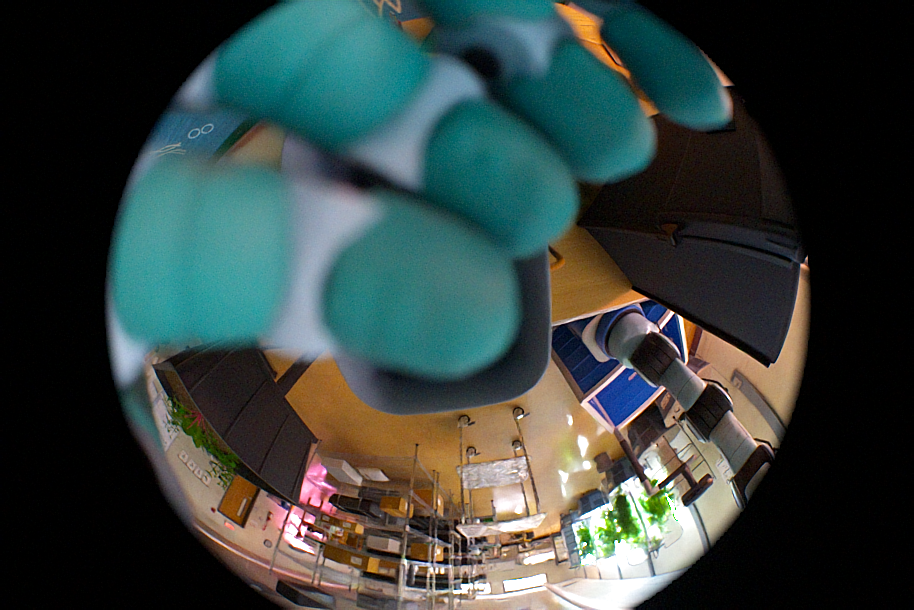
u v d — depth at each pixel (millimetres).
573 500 2860
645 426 1562
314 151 92
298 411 1664
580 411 1650
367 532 1179
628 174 158
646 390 792
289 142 76
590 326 625
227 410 354
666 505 905
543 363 126
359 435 1738
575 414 1661
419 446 1771
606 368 688
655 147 121
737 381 664
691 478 270
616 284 252
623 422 788
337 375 1462
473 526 760
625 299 260
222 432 293
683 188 74
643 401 769
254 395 502
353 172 139
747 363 587
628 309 547
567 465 2068
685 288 123
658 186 113
